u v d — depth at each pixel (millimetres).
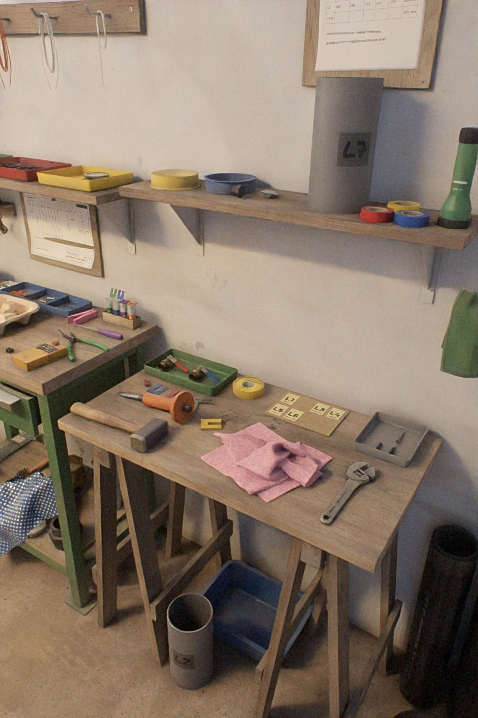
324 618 1791
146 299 1720
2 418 1574
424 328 1271
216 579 1799
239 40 1250
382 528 1068
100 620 1741
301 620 1561
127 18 1360
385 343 1338
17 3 1551
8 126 1758
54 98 1610
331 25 1123
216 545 1762
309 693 1578
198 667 1545
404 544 1540
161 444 1296
